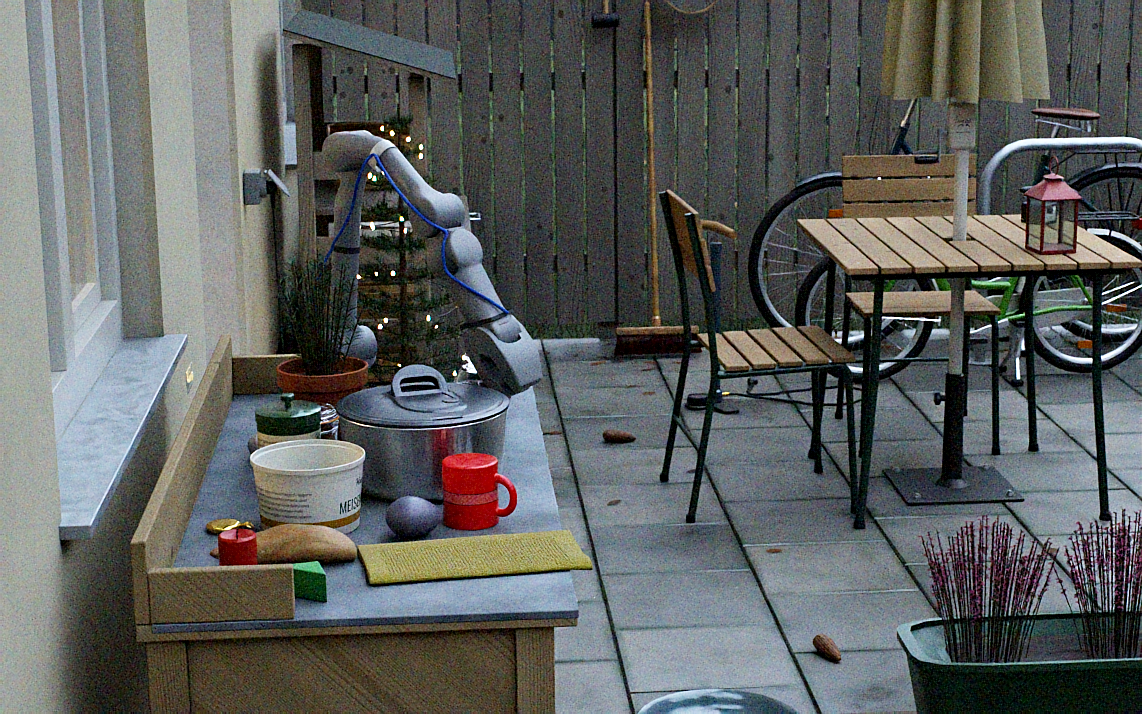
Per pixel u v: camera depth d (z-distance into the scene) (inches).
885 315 252.07
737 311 321.02
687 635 197.19
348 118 309.44
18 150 98.64
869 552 220.38
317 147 267.04
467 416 123.23
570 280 317.73
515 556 113.40
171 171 156.00
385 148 135.87
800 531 227.51
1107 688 99.25
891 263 222.51
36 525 100.49
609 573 214.63
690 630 198.47
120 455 118.99
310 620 105.25
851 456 232.07
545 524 120.03
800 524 229.92
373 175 228.17
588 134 312.80
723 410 276.35
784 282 320.50
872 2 311.60
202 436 129.95
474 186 313.28
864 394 254.03
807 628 198.65
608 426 270.79
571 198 314.84
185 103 166.06
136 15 143.83
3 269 94.47
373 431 122.75
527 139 312.26
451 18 307.31
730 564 217.04
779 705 103.69
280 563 113.01
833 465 252.35
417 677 107.32
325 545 112.69
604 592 209.32
